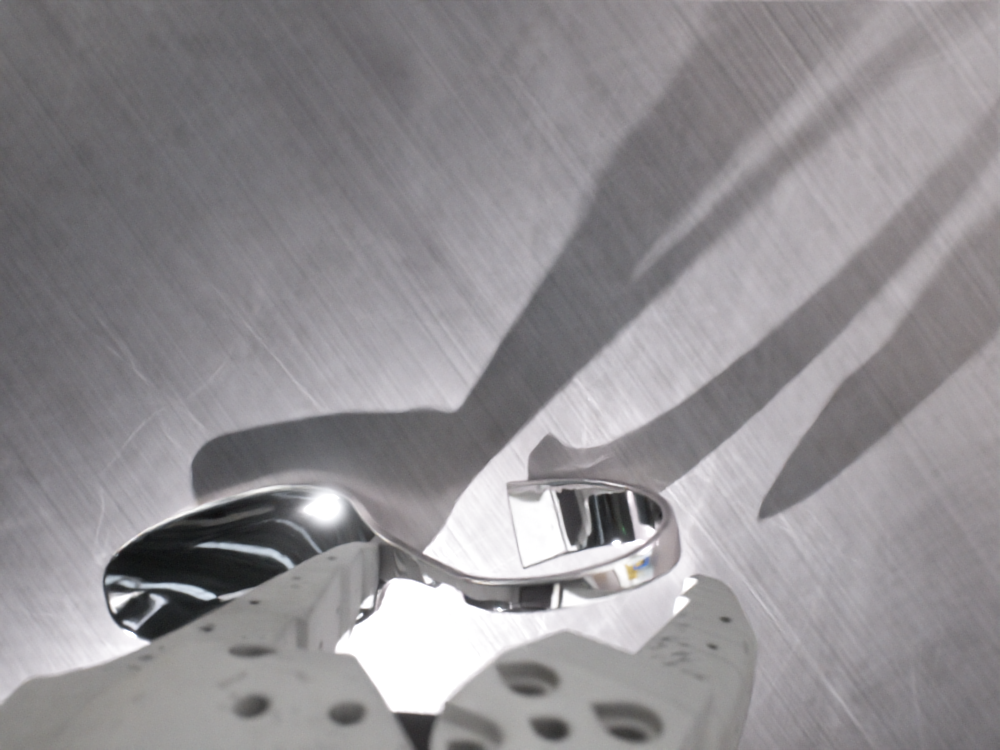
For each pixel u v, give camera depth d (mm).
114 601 153
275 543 155
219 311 154
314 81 147
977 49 133
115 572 152
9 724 72
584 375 146
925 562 142
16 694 77
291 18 147
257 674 68
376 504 154
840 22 135
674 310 143
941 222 136
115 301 157
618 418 146
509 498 146
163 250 154
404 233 148
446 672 156
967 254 136
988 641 142
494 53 143
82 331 158
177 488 159
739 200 140
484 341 148
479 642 154
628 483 140
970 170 135
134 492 160
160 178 153
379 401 152
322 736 61
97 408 159
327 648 121
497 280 147
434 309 149
